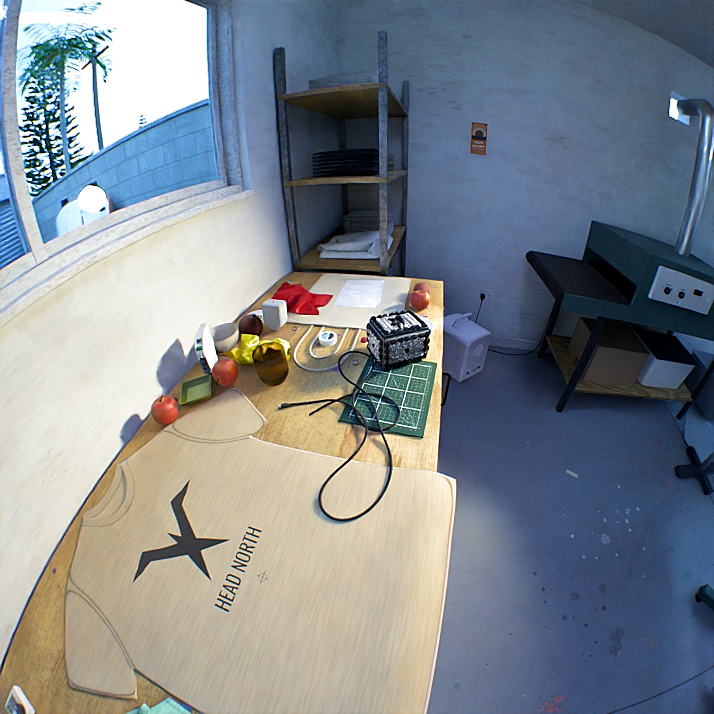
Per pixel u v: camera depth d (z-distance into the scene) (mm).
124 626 223
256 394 664
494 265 1961
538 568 985
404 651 258
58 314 347
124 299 508
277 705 189
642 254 1049
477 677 644
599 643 624
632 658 501
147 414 604
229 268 886
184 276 692
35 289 280
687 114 794
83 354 415
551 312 1979
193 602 291
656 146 1092
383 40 673
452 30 1051
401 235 1679
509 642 742
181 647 228
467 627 826
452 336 1879
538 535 1115
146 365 597
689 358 1369
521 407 1790
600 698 412
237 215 868
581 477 1330
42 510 283
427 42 1136
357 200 1882
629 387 1570
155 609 264
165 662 201
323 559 373
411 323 729
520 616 825
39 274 308
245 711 173
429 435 570
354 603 320
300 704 194
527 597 887
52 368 342
